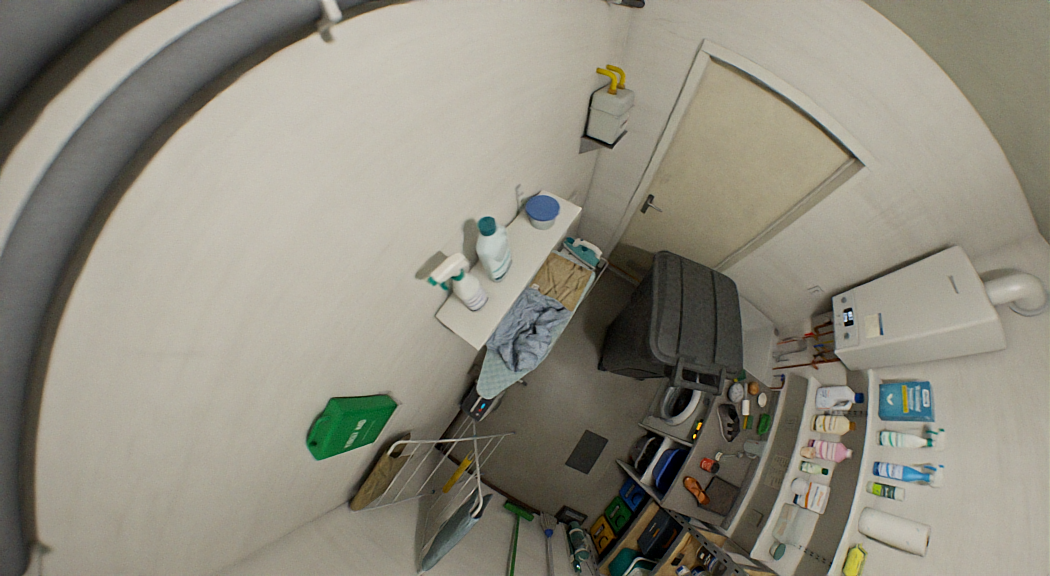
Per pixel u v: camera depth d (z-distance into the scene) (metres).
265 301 0.182
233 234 0.116
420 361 0.721
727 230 1.128
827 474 0.314
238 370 0.156
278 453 0.241
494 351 1.167
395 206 0.336
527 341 1.142
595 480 1.571
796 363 0.891
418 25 0.149
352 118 0.180
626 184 1.314
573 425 1.783
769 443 0.786
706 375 0.911
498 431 1.771
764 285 1.091
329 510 0.473
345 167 0.214
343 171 0.215
